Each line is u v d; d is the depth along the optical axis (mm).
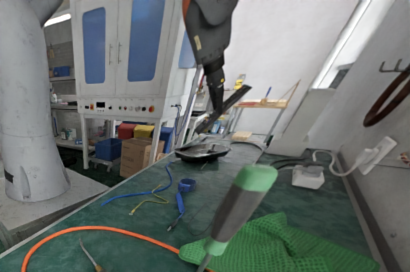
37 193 572
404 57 696
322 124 1339
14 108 439
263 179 154
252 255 338
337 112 1143
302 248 356
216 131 3956
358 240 375
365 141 620
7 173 567
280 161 731
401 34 835
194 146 826
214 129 3932
